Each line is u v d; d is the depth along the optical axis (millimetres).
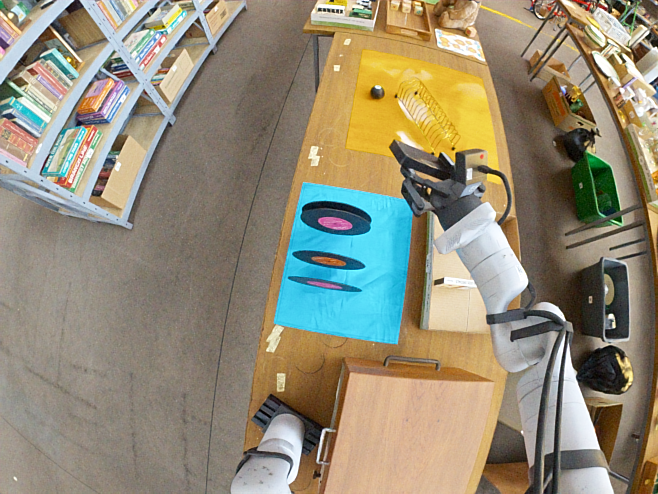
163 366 1313
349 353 665
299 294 699
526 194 1548
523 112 1733
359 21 915
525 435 170
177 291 1415
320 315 686
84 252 1473
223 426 1240
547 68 1720
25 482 980
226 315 1386
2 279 1420
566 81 1593
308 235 734
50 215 1552
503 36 2027
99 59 852
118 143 1402
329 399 637
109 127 1137
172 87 1553
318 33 980
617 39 1052
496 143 813
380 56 908
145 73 1233
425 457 431
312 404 633
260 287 1421
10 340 1294
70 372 1270
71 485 1039
